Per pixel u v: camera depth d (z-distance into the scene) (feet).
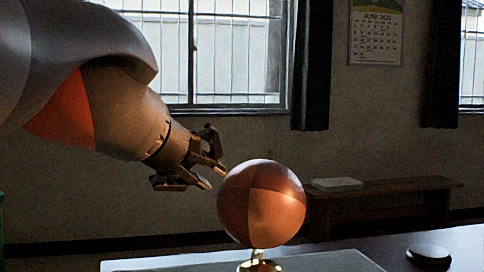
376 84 10.617
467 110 11.747
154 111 1.700
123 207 9.468
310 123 9.781
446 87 10.651
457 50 10.474
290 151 10.282
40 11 1.056
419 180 10.701
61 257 9.139
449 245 3.766
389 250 3.669
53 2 1.137
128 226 9.555
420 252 3.424
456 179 11.676
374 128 10.776
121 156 1.723
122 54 1.338
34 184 8.921
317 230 9.948
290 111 10.404
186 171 2.103
